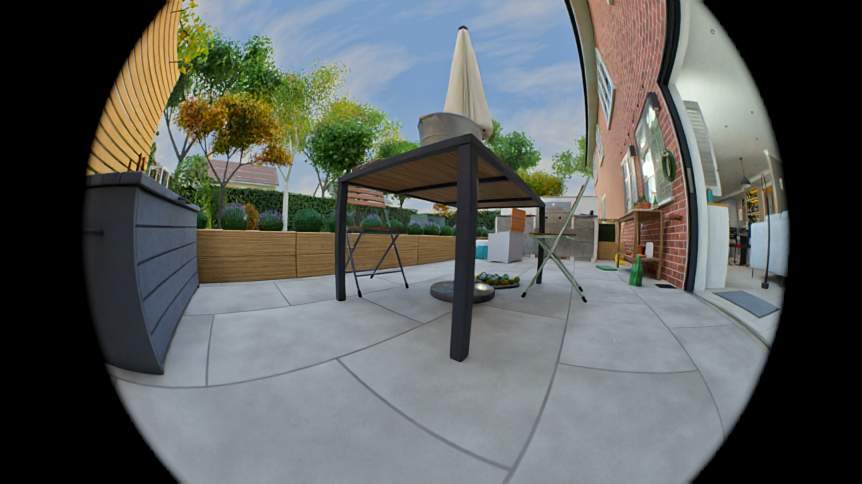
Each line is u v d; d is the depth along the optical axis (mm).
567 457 196
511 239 3195
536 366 556
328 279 1644
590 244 3317
